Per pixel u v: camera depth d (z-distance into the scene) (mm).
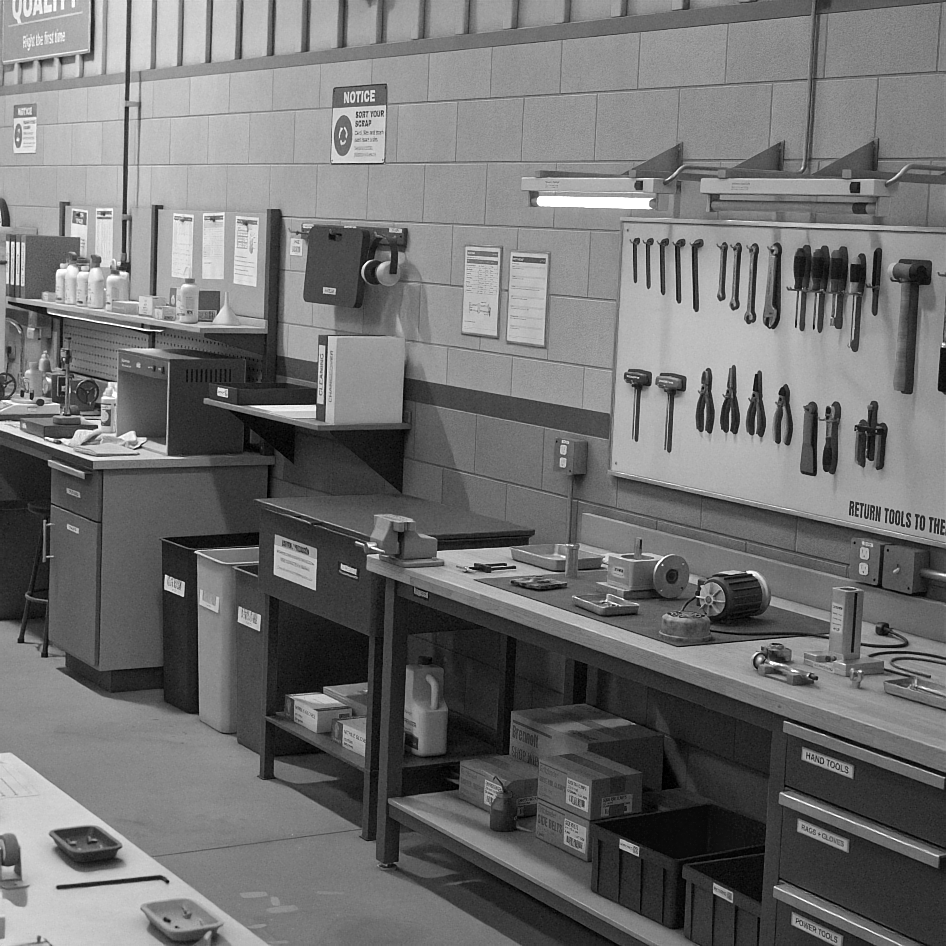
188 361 7833
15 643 8600
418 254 6992
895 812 3972
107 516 7687
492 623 5268
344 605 6116
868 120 5053
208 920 2850
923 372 4885
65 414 8320
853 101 5098
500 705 6287
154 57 9009
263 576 6598
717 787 5640
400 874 5772
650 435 5837
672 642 4666
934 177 4544
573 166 6171
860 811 4058
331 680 7045
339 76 7458
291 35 7854
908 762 3905
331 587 6187
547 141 6289
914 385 4912
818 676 4385
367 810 6070
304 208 7728
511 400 6503
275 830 6136
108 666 7763
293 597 6413
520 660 6497
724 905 4586
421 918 5415
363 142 7307
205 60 8497
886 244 4983
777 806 4287
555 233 6264
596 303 6084
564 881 5098
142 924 2859
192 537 7716
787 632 4811
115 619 7754
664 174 5143
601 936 5335
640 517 5920
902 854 3958
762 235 5387
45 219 10201
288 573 6438
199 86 8538
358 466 7406
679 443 5720
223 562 7156
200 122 8538
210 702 7322
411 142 7015
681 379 5705
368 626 5989
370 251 7145
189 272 8000
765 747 5457
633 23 5889
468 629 6144
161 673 7891
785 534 5365
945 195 4832
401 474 7118
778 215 5357
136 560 7769
